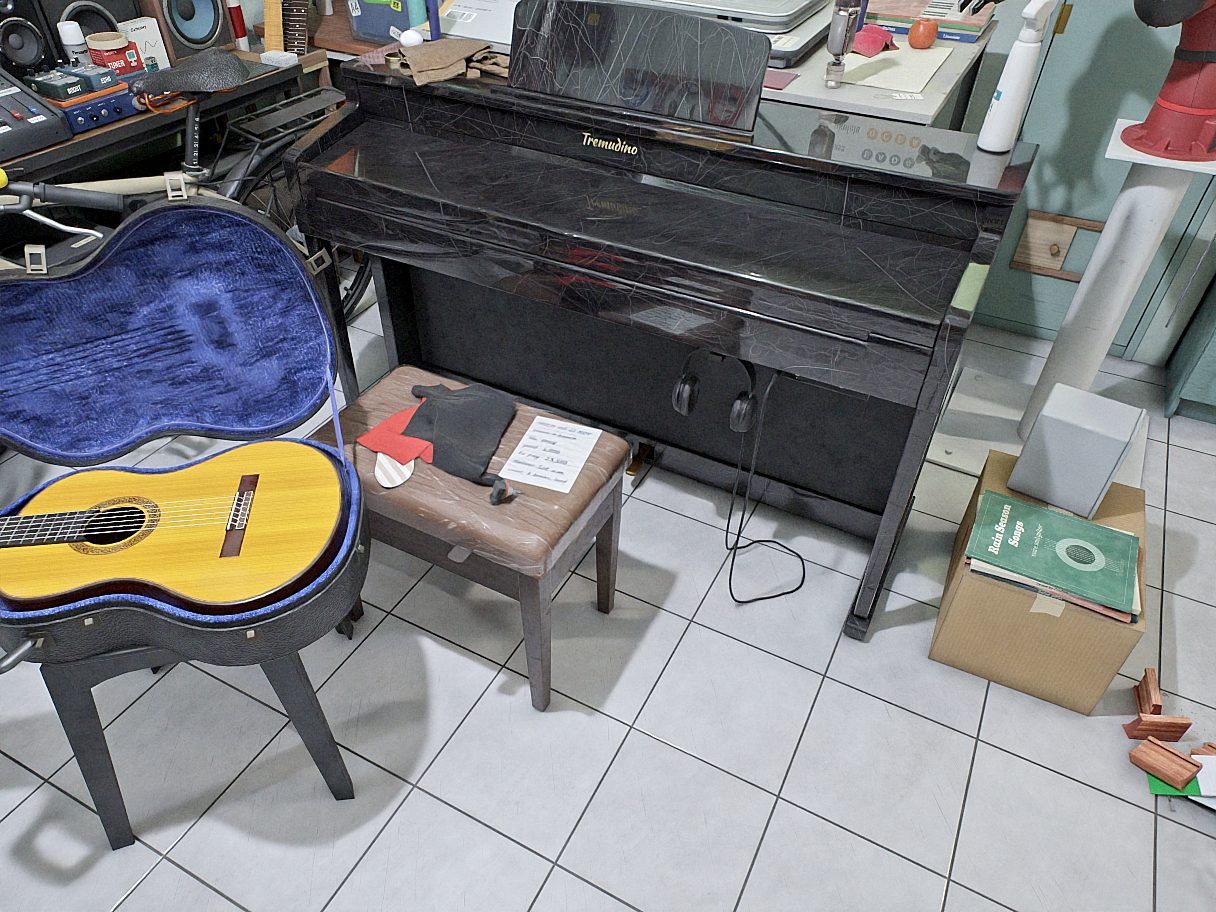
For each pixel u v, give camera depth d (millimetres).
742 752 1673
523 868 1500
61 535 1288
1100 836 1562
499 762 1652
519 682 1790
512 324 2262
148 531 1303
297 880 1484
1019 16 2369
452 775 1631
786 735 1703
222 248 1356
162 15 2428
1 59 2133
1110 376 2673
